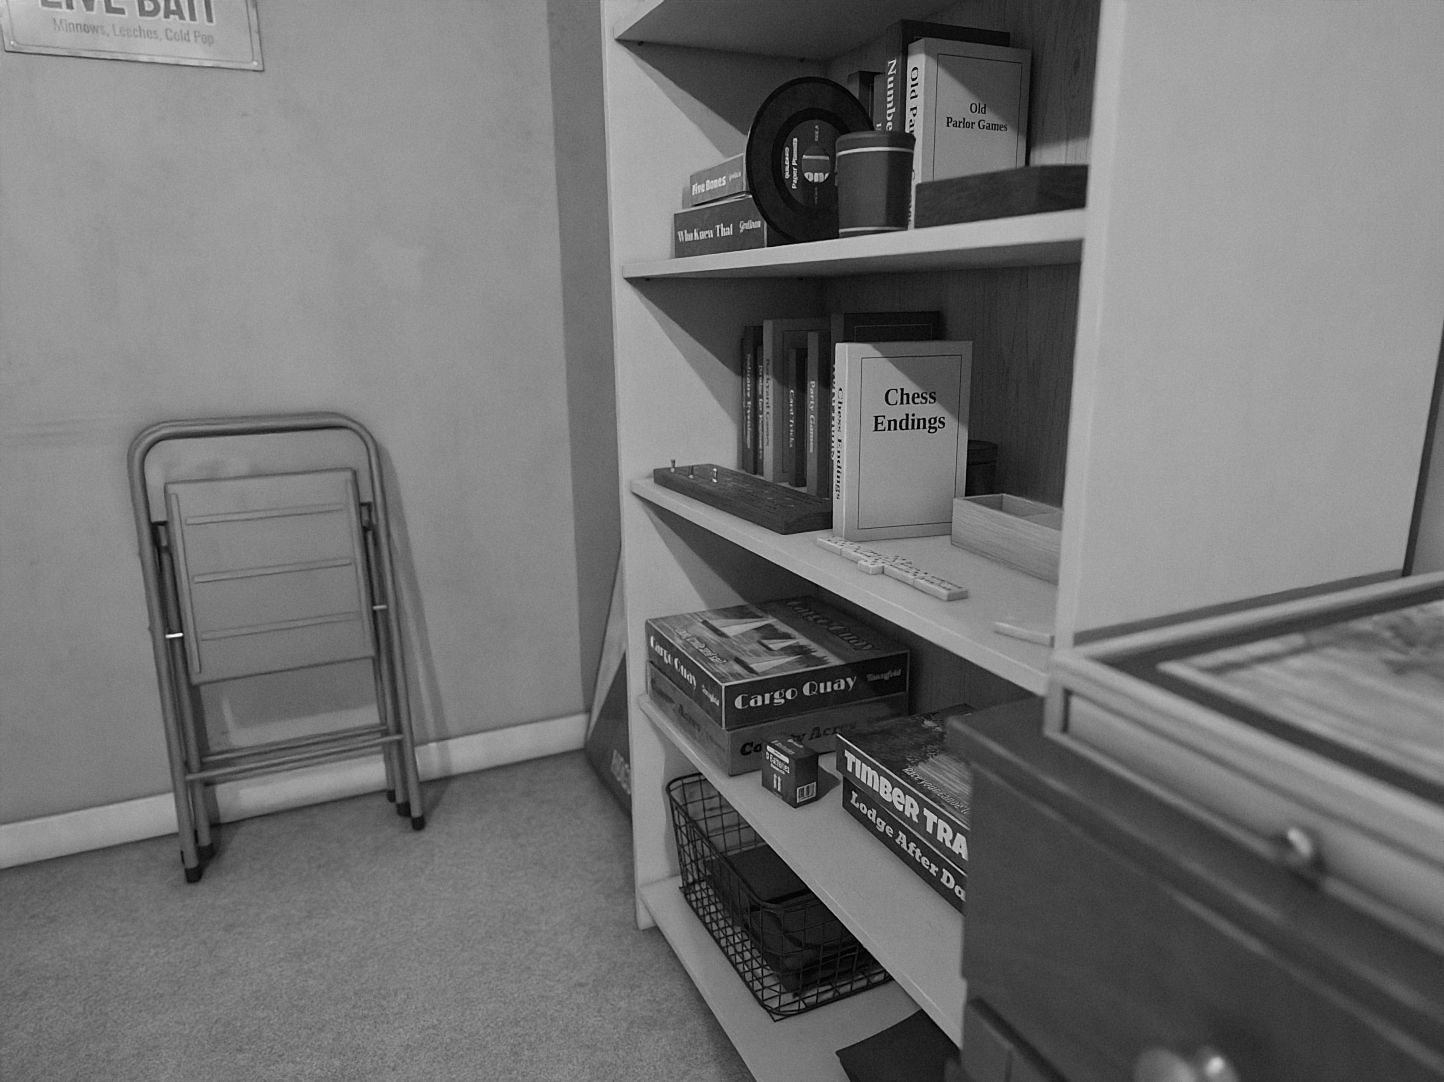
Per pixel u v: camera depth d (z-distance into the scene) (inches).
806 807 47.92
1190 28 22.70
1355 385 28.12
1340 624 23.31
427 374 79.89
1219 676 20.24
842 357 40.80
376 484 76.66
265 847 76.68
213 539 71.57
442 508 82.80
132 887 71.61
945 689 54.10
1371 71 25.57
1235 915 16.02
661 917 61.72
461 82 76.19
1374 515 29.88
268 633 73.30
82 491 71.40
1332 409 27.91
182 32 67.81
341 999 59.73
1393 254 27.56
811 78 39.65
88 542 72.27
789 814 47.28
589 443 87.08
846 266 41.90
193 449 71.63
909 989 35.82
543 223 81.19
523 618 88.04
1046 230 25.31
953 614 32.65
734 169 47.45
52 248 67.49
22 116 65.23
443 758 87.15
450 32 75.09
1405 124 26.58
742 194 47.27
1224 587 27.61
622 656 84.49
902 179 35.51
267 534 73.10
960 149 41.75
